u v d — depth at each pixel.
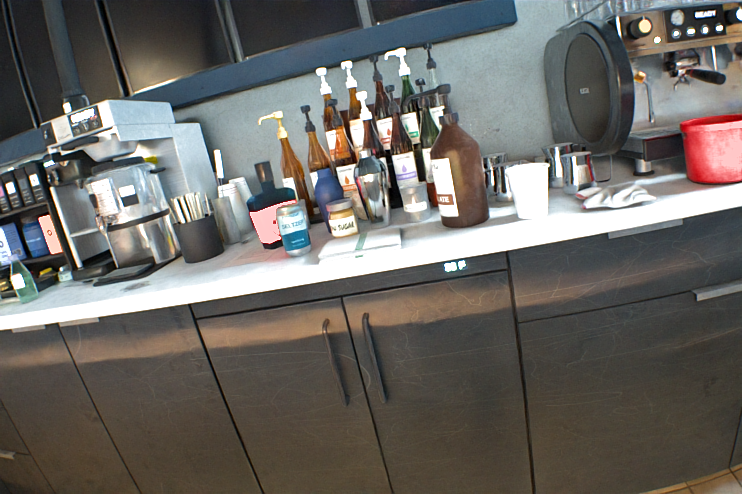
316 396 0.973
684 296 0.823
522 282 0.850
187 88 1.461
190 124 1.387
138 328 0.978
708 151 0.766
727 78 1.052
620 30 0.912
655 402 0.894
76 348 1.020
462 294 0.870
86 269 1.217
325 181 1.069
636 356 0.869
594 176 0.935
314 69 1.431
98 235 1.376
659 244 0.801
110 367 1.022
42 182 1.197
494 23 1.309
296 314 0.921
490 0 1.292
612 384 0.892
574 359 0.884
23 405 1.111
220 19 1.389
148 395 1.031
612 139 0.987
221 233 1.338
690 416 0.896
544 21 1.379
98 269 1.210
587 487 0.974
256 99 1.547
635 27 0.877
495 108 1.472
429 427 0.965
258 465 1.052
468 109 1.482
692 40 0.896
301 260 0.913
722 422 0.893
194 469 1.085
